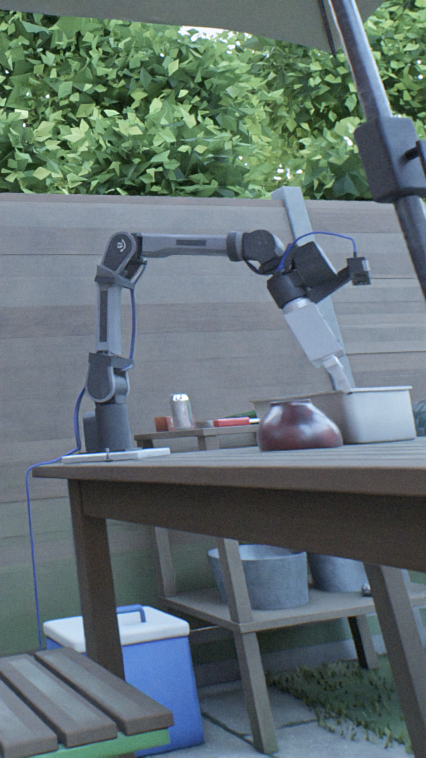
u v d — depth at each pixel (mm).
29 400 2567
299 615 1997
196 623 2417
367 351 3044
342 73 6183
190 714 1940
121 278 1459
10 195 2889
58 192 3660
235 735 1984
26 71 5041
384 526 664
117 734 839
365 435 1212
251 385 2832
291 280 1257
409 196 1039
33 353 2641
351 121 4341
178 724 1922
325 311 3049
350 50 1150
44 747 814
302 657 2472
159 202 3072
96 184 3765
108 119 4082
